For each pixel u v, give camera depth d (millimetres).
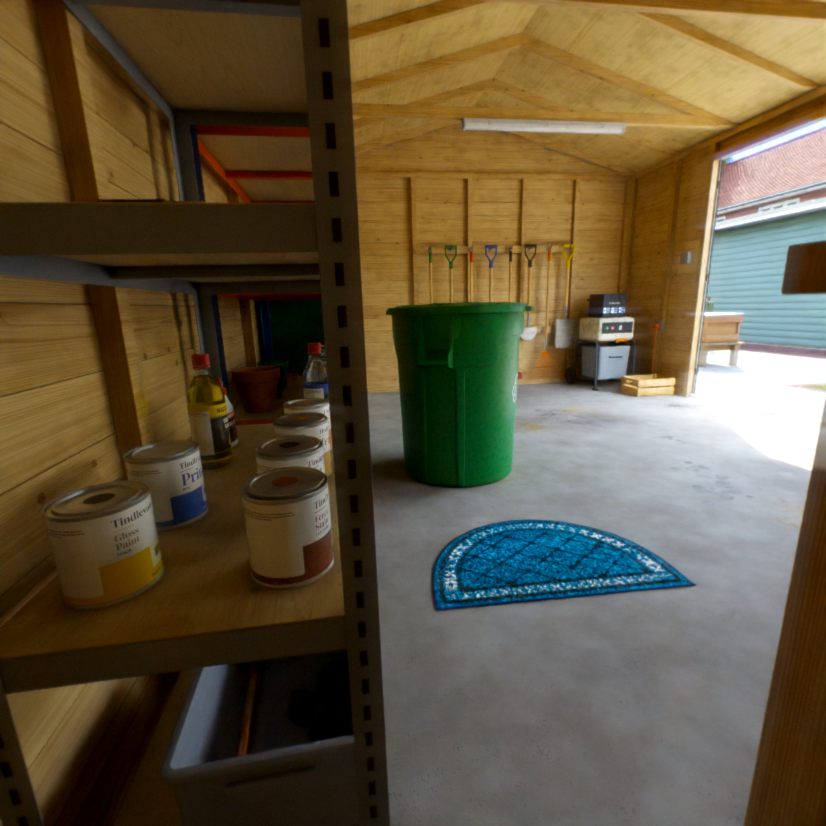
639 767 827
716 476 2167
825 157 17107
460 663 1080
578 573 1417
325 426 875
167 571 582
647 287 4423
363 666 502
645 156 4087
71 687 679
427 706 966
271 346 2229
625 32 2709
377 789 545
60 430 691
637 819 744
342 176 387
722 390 4189
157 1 703
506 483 2158
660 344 4239
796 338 7592
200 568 586
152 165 1104
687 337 3947
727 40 2569
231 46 863
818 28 2341
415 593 1349
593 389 4345
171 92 1035
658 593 1316
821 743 424
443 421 2044
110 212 369
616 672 1040
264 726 818
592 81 3240
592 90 3343
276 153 1455
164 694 964
